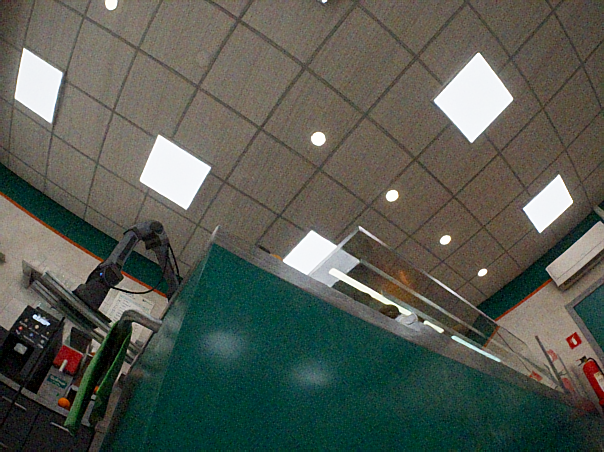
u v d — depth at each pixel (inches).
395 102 86.27
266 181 102.71
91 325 25.34
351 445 11.23
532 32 69.38
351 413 12.67
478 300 141.68
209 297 12.64
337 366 14.51
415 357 19.69
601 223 95.78
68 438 44.55
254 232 115.55
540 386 36.90
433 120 89.05
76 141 91.87
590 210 107.87
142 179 100.04
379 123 90.36
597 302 89.02
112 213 110.82
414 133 91.87
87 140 91.92
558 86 78.24
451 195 104.97
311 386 12.56
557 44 70.13
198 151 96.02
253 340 12.51
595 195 102.97
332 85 83.84
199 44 76.11
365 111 88.25
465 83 79.93
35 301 77.04
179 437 7.61
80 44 72.25
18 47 68.89
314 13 71.86
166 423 7.69
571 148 91.09
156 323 15.90
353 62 79.73
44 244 92.31
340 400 12.91
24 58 70.33
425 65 79.08
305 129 91.98
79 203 107.89
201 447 7.79
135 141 93.15
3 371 49.29
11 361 52.54
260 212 110.15
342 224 113.05
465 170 98.94
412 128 90.92
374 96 85.44
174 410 8.19
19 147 91.43
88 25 69.13
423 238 116.91
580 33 66.41
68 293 21.97
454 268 127.18
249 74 81.88
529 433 22.31
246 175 101.36
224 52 77.86
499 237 116.84
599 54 69.04
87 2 64.85
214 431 8.48
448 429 15.83
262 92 85.11
